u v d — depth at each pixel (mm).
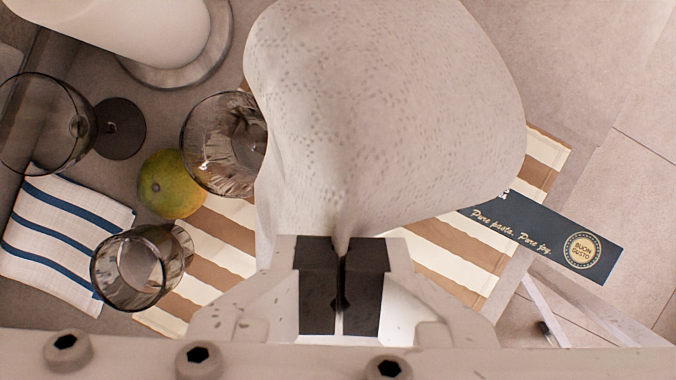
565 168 547
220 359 59
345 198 104
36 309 590
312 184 114
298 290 101
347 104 109
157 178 498
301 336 167
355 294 101
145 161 515
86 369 59
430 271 567
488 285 567
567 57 530
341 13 118
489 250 562
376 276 99
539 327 1506
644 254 1470
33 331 67
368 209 108
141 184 504
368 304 102
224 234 568
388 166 107
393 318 98
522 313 1507
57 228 560
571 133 542
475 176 134
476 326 82
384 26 121
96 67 547
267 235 186
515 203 363
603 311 748
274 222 175
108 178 564
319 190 110
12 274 556
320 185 109
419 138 114
